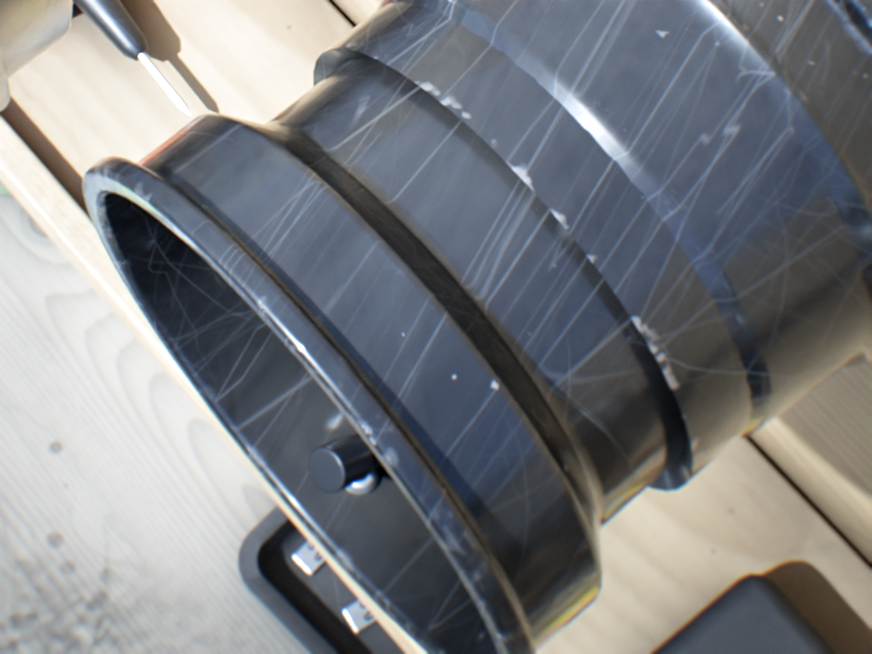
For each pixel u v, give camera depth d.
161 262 0.522
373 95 0.464
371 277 0.425
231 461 1.161
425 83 0.454
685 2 0.450
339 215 0.432
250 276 0.422
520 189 0.443
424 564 0.519
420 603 0.512
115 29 0.823
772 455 0.771
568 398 0.440
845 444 0.703
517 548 0.429
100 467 1.161
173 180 0.452
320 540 0.530
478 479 0.422
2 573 1.141
